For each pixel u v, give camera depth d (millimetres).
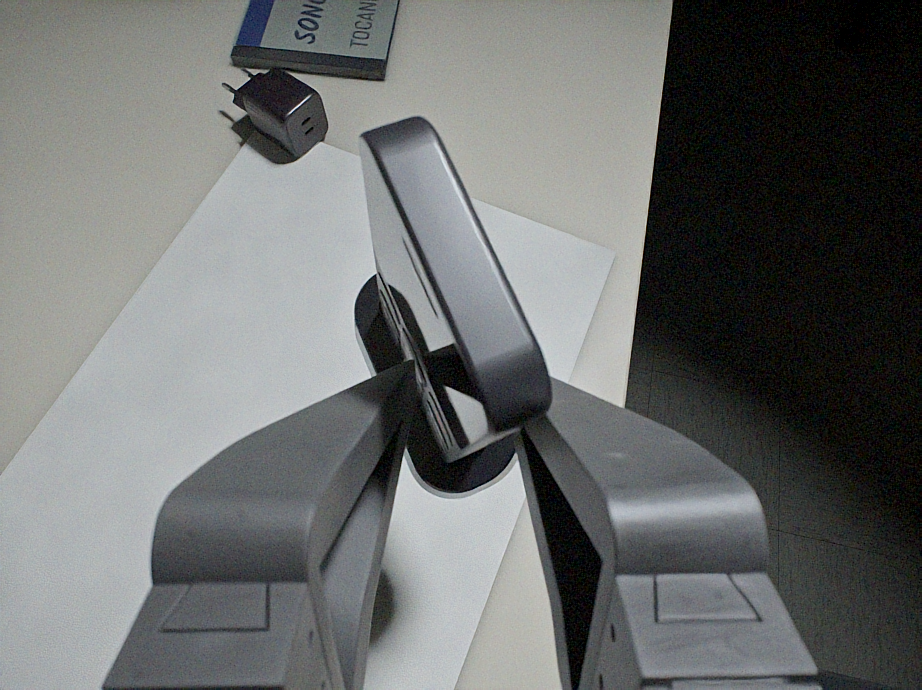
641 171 433
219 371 356
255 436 91
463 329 85
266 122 395
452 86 459
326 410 104
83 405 345
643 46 484
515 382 85
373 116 444
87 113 434
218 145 428
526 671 304
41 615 301
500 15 491
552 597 106
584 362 372
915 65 1754
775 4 1835
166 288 376
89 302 375
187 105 441
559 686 302
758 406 1315
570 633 99
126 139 427
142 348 360
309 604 71
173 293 375
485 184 423
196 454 336
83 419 341
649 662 62
